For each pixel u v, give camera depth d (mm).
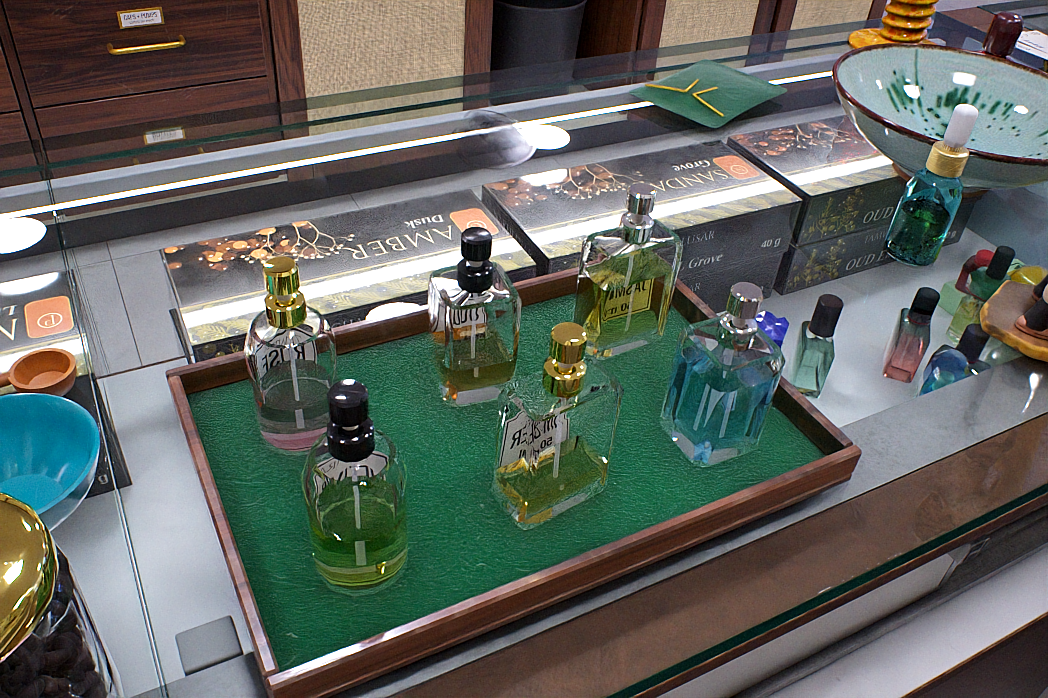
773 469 436
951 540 432
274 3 1862
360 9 1963
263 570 371
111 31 1745
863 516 441
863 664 607
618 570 385
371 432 327
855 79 717
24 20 1661
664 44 2415
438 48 2109
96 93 1802
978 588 663
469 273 419
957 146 552
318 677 324
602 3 2450
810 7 2580
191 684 350
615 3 2396
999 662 884
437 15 2057
